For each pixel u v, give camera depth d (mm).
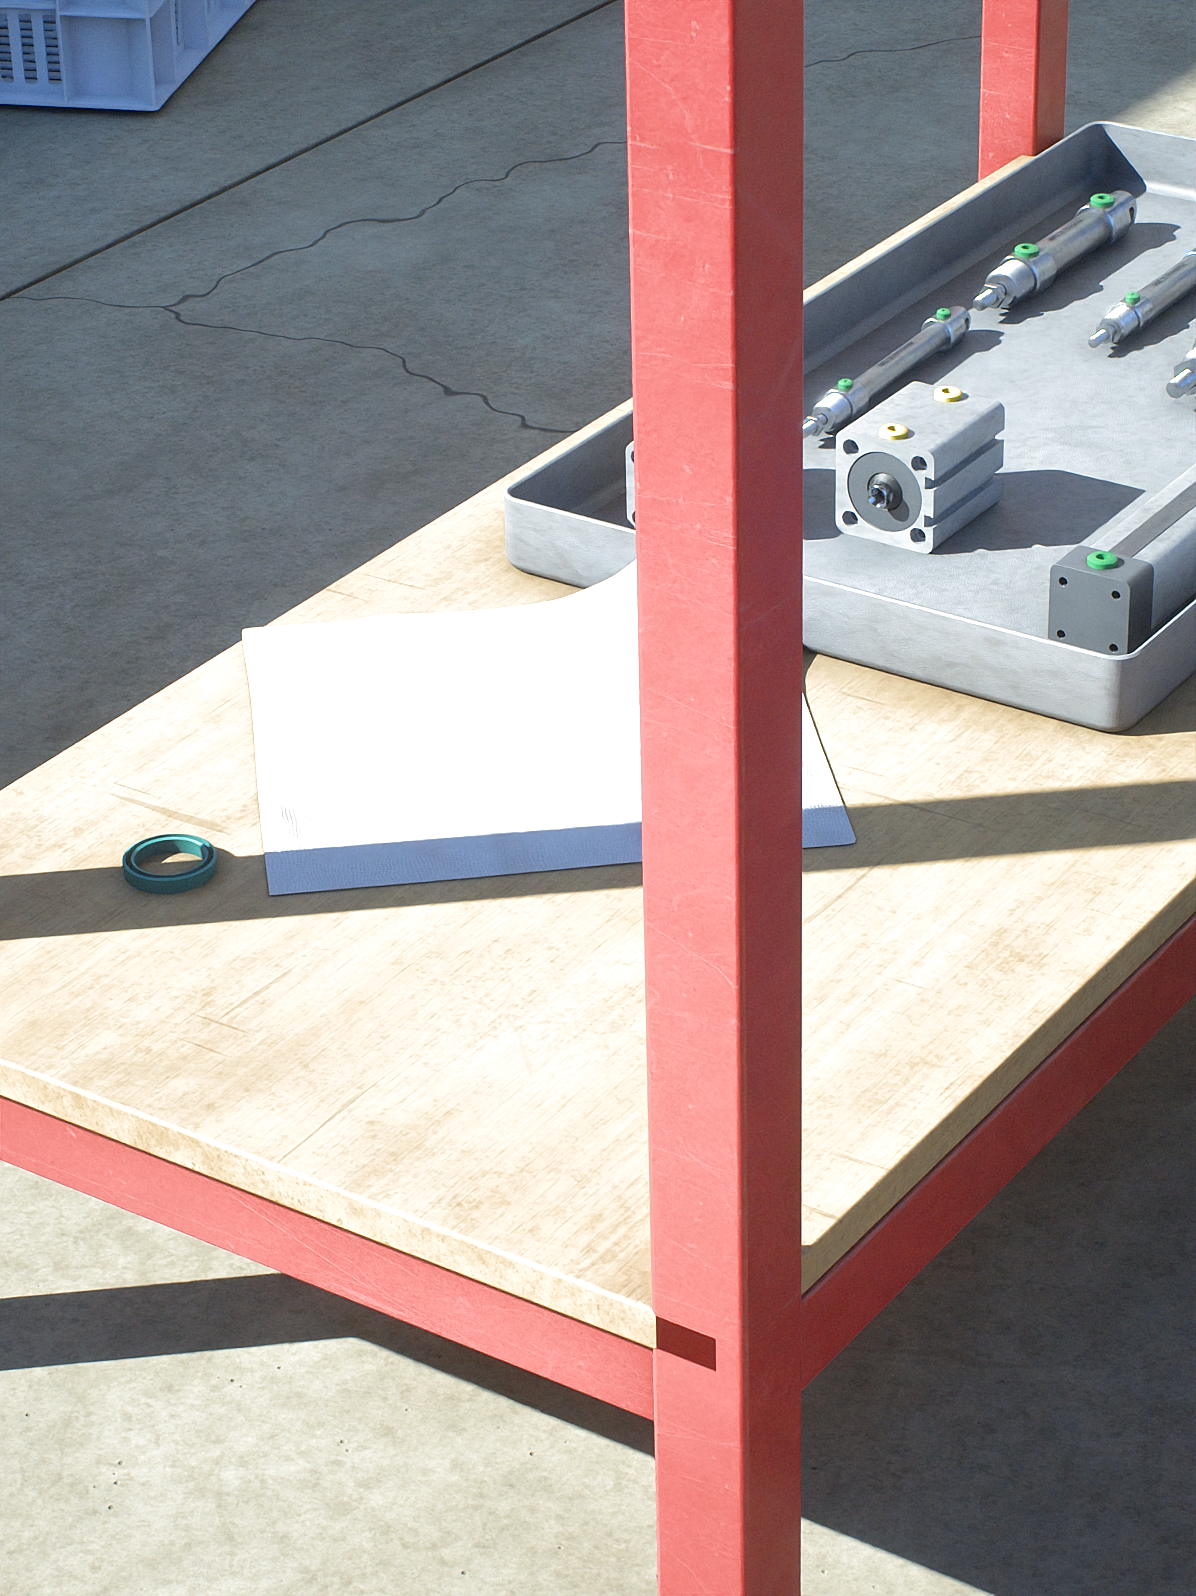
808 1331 1422
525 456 2552
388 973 1582
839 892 1630
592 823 1683
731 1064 1308
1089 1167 1831
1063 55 2388
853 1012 1548
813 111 3122
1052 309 2168
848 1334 1452
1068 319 2155
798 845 1298
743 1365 1368
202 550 2440
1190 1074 1898
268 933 1612
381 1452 1660
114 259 2877
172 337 2743
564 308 2772
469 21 3342
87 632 2344
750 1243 1345
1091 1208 1803
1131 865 1643
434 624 1853
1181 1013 1946
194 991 1574
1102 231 2228
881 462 1893
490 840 1673
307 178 3016
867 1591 1576
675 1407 1396
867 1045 1527
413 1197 1445
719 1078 1314
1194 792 1696
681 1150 1339
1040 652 1742
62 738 2227
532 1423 1675
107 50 3146
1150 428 2024
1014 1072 1525
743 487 1205
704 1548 1419
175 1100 1505
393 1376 1706
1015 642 1748
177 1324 1742
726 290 1174
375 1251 1466
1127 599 1777
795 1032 1332
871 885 1634
